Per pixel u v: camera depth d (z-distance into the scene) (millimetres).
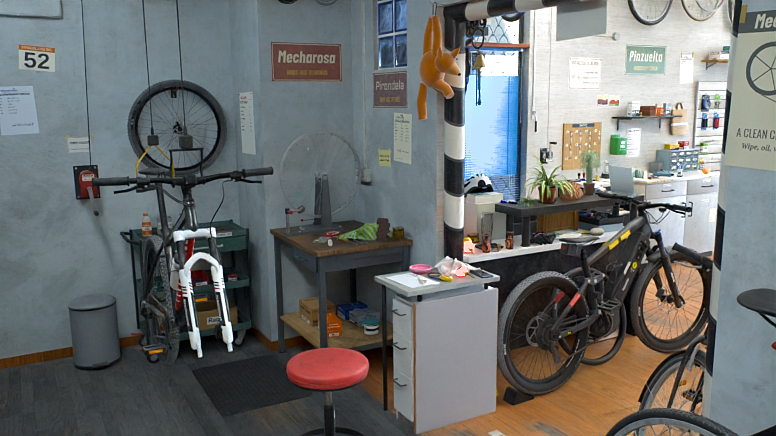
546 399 3833
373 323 4140
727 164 2228
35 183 4297
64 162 4361
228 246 4502
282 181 4224
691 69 7193
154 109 4583
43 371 4310
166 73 4586
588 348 4597
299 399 3868
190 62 4653
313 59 4444
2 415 3712
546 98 6270
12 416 3699
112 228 4566
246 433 3482
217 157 4726
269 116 4359
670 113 7139
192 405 3807
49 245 4391
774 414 2175
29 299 4381
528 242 4205
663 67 6974
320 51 4459
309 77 4449
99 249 4545
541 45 6146
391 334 4158
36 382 4142
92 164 4444
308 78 4447
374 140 4410
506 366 3701
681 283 6150
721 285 2297
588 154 4589
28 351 4425
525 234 4192
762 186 2137
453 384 3522
